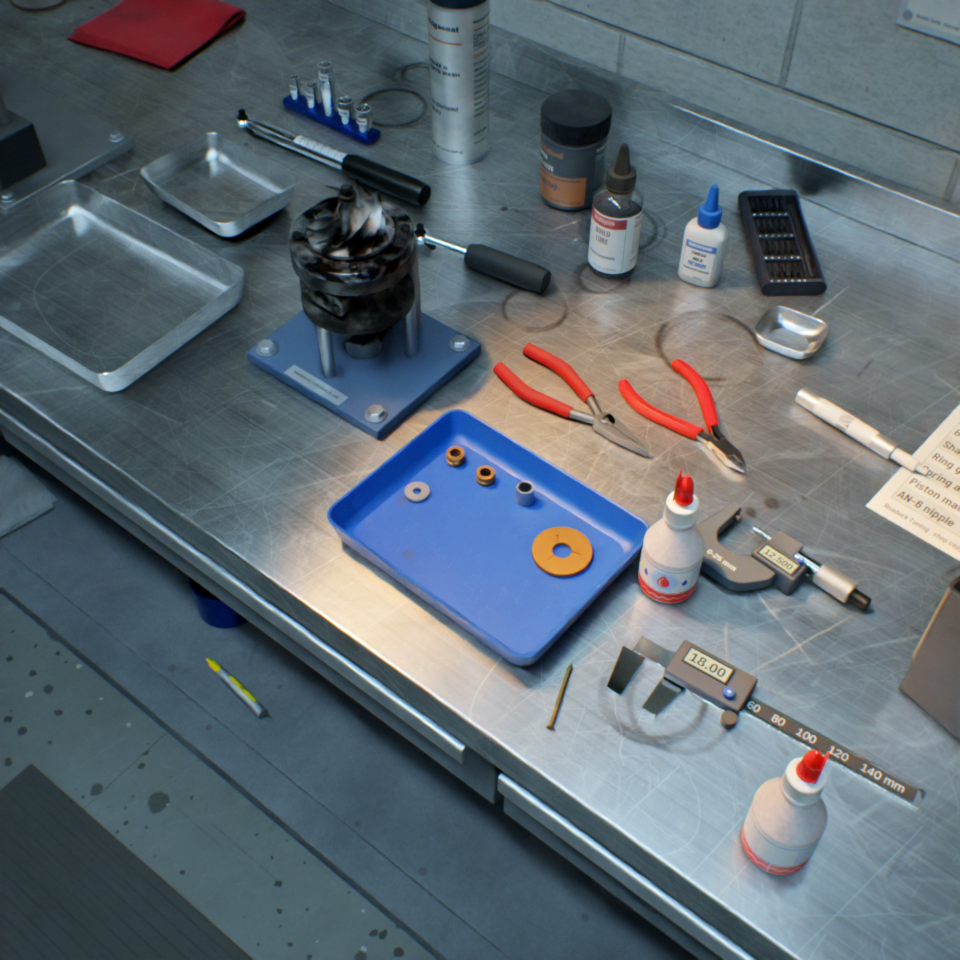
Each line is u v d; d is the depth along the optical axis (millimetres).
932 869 779
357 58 1477
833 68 1188
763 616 913
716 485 1003
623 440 1025
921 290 1170
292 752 1628
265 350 1095
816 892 769
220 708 1675
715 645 896
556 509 983
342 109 1344
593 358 1109
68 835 1756
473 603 920
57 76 1451
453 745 914
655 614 915
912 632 902
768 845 750
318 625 933
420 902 1488
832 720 853
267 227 1248
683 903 802
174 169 1291
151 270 1196
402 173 1266
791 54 1209
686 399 1072
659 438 1040
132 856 1734
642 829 798
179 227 1249
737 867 780
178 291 1174
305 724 1657
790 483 1004
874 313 1148
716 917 781
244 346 1124
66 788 1811
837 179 1230
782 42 1207
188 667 1721
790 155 1249
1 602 2044
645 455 1021
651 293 1171
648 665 884
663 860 784
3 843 1750
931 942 748
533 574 938
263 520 981
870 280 1182
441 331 1118
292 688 1696
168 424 1056
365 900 1691
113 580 1827
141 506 1038
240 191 1272
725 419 1055
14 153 1262
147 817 1778
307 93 1370
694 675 862
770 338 1121
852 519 977
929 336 1125
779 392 1077
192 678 1709
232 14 1527
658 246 1221
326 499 996
